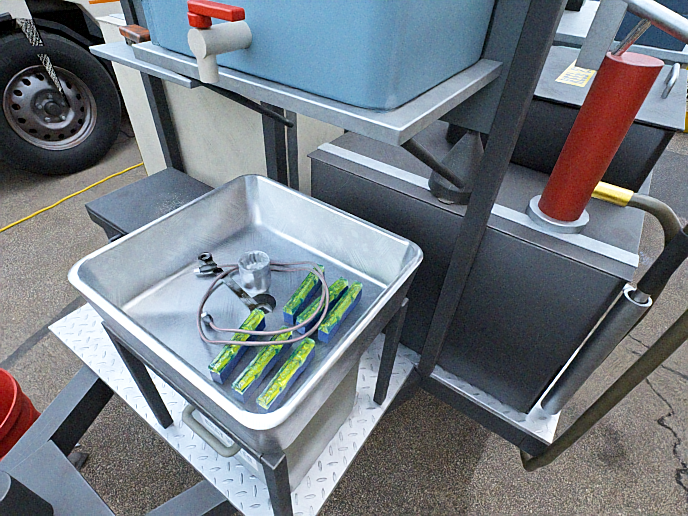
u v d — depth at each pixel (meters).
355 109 0.314
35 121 2.050
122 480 1.100
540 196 0.639
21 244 1.823
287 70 0.334
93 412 0.819
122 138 2.688
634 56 0.473
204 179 1.005
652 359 0.475
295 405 0.350
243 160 0.868
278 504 0.477
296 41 0.313
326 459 0.694
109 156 2.490
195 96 0.847
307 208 0.611
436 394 0.867
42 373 1.335
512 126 0.466
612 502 1.117
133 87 0.971
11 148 1.990
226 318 0.529
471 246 0.590
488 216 0.567
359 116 0.305
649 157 0.625
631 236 0.594
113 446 1.167
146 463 1.136
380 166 0.720
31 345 1.416
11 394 0.995
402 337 0.870
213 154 0.923
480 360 0.764
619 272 0.530
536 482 1.147
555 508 1.098
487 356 0.747
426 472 1.154
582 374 0.663
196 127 0.905
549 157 0.711
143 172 2.362
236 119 0.809
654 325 1.630
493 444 1.225
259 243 0.652
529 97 0.445
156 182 0.903
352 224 0.572
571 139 0.534
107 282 0.506
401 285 0.479
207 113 0.854
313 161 0.744
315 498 0.647
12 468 0.677
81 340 0.857
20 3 1.794
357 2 0.268
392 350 0.651
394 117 0.305
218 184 0.979
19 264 1.724
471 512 1.081
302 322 0.487
